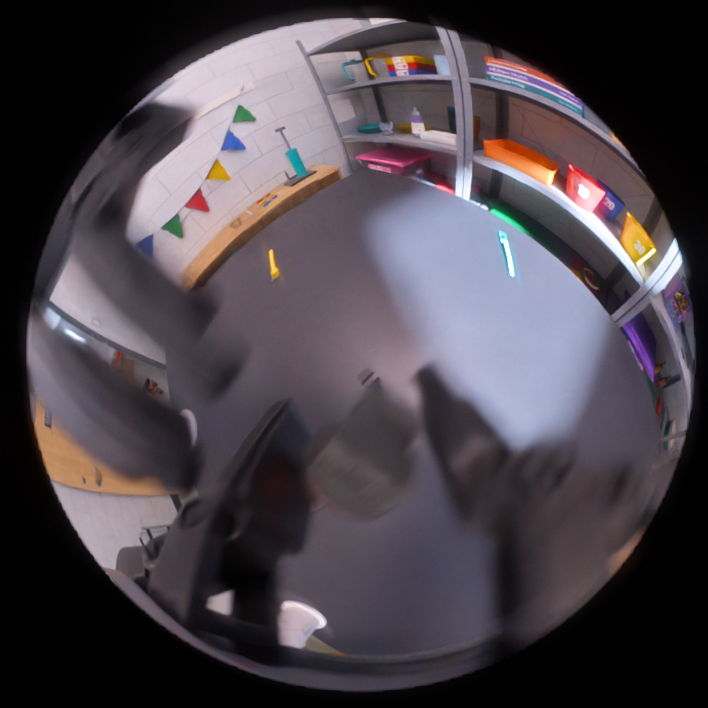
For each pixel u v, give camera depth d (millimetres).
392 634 150
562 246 652
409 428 63
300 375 425
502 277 389
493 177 747
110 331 700
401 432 59
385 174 650
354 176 694
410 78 249
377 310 433
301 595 241
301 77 379
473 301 389
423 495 295
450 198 517
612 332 258
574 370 281
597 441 210
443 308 400
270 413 57
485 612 126
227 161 689
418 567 239
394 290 440
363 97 688
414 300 421
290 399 412
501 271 395
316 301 480
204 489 384
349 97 671
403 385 369
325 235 565
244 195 954
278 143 790
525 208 755
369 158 922
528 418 289
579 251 607
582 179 194
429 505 286
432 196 536
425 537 263
